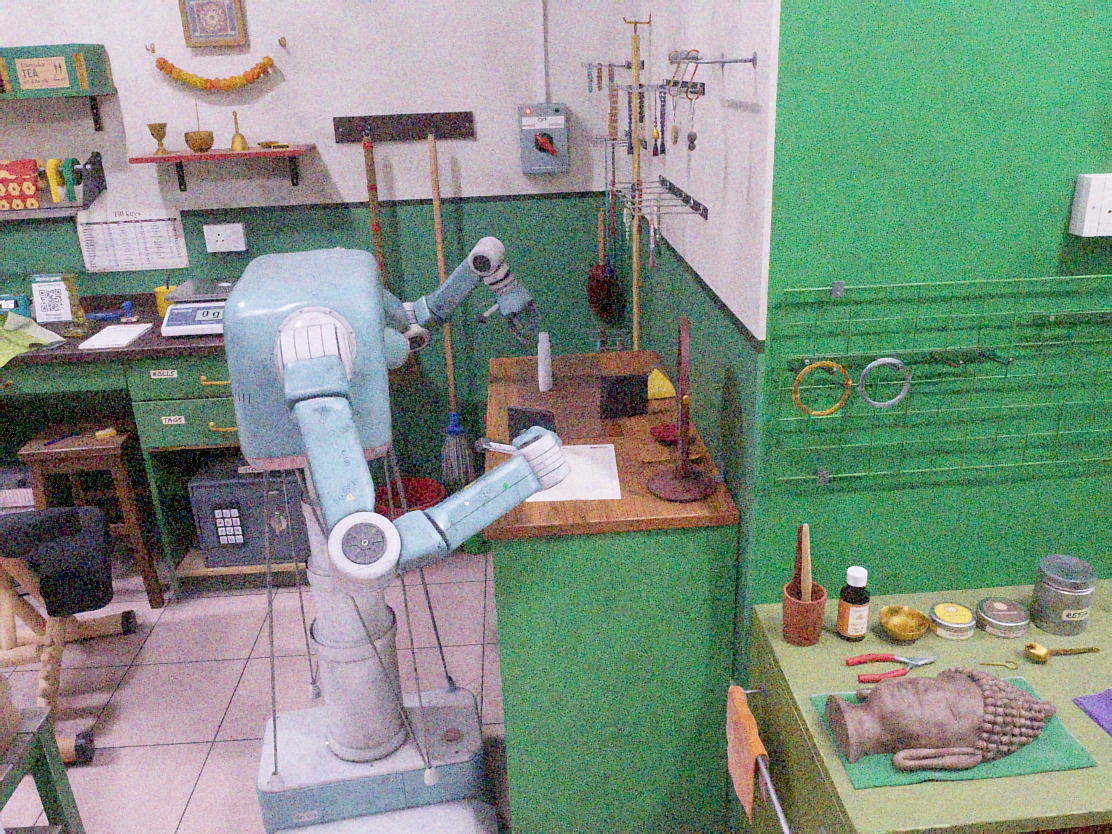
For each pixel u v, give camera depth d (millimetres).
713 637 1611
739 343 1468
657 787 1730
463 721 1931
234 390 1396
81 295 2936
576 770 1702
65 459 2642
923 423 1417
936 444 1432
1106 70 1238
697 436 1819
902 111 1241
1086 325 1375
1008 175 1283
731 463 1572
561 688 1630
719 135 1524
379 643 1750
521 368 2253
